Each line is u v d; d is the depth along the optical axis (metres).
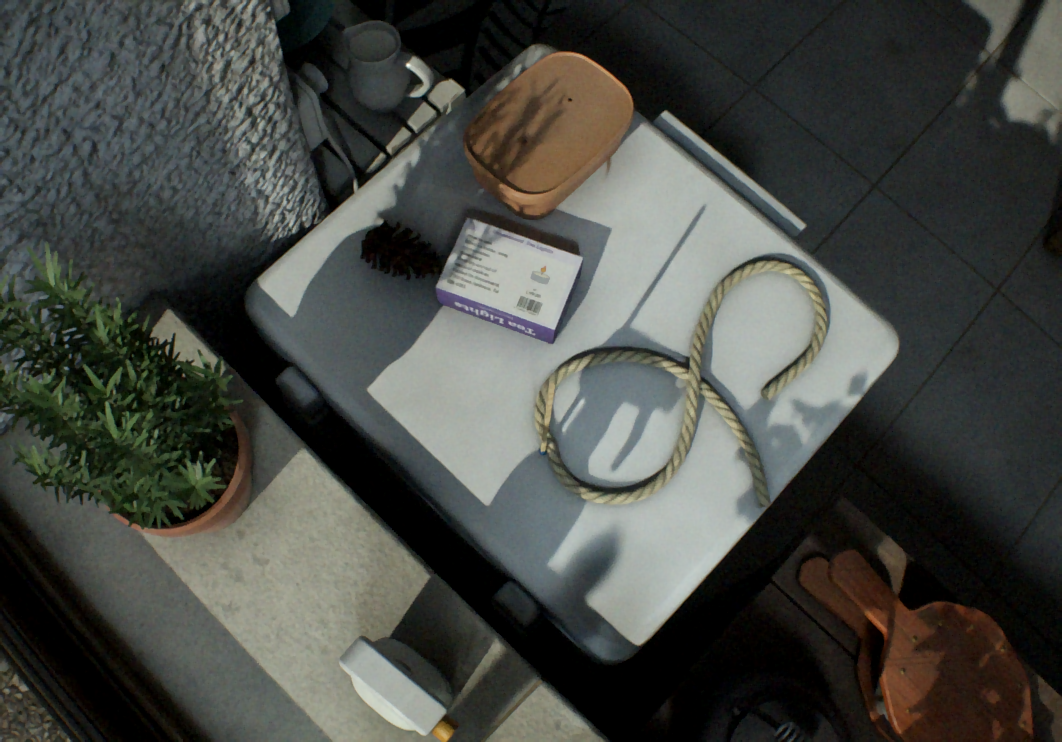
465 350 1.030
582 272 1.060
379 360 1.025
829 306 1.053
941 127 2.140
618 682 1.750
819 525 1.043
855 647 1.002
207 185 0.936
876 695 0.973
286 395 1.044
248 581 0.895
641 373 1.025
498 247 1.023
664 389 1.020
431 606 0.891
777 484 0.991
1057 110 2.170
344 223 1.074
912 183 2.090
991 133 2.139
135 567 0.896
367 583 0.897
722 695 0.901
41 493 0.916
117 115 0.771
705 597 1.802
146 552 0.901
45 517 0.909
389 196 1.086
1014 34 2.236
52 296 0.626
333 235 1.070
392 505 1.426
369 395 1.013
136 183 0.850
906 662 0.932
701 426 1.008
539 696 0.867
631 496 0.972
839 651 1.001
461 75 2.149
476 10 2.207
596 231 1.076
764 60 2.183
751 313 1.049
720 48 2.191
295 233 1.128
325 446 1.155
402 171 1.096
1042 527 1.848
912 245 2.041
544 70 1.068
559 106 1.053
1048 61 2.214
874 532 1.041
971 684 0.940
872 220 2.058
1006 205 2.079
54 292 0.647
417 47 2.172
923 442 1.902
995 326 1.985
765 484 0.979
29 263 0.807
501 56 2.167
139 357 0.709
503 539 0.968
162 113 0.812
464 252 1.020
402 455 0.994
